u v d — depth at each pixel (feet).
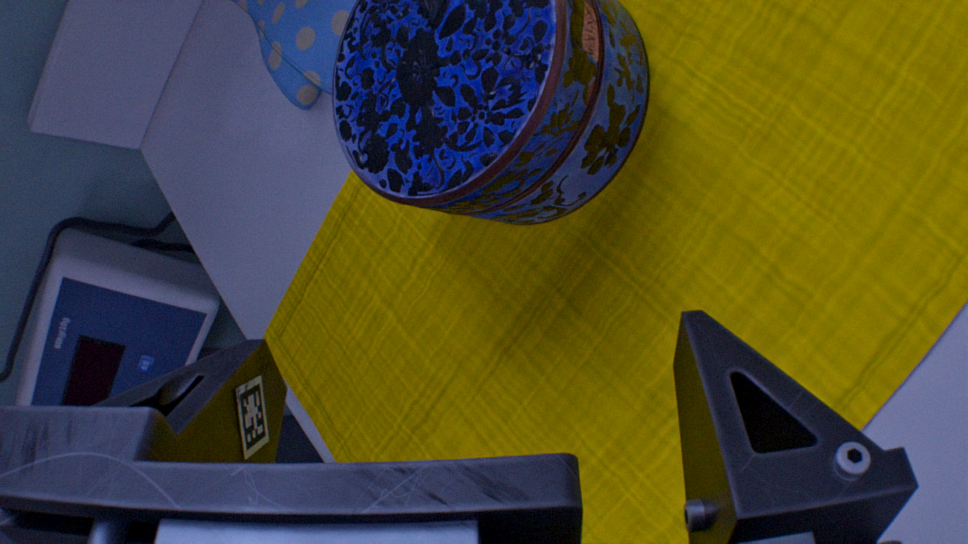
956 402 0.565
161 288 1.655
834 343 0.646
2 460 0.278
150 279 1.646
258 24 1.223
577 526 0.260
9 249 1.584
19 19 1.259
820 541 0.345
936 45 0.584
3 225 1.533
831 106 0.657
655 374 0.763
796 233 0.672
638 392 0.774
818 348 0.656
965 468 0.552
